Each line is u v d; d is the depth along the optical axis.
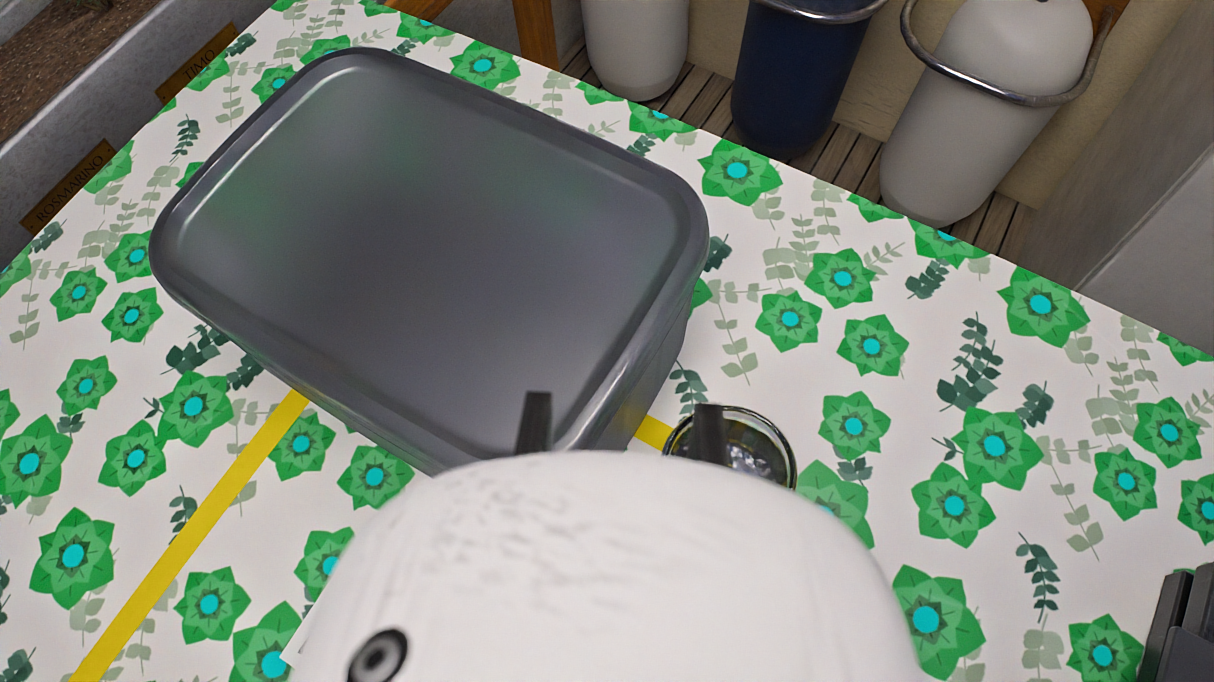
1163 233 0.812
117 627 0.343
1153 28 1.101
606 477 0.084
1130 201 0.910
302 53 0.515
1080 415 0.375
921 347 0.396
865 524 0.355
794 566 0.078
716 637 0.068
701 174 0.452
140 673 0.333
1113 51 1.170
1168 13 1.069
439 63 0.503
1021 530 0.350
